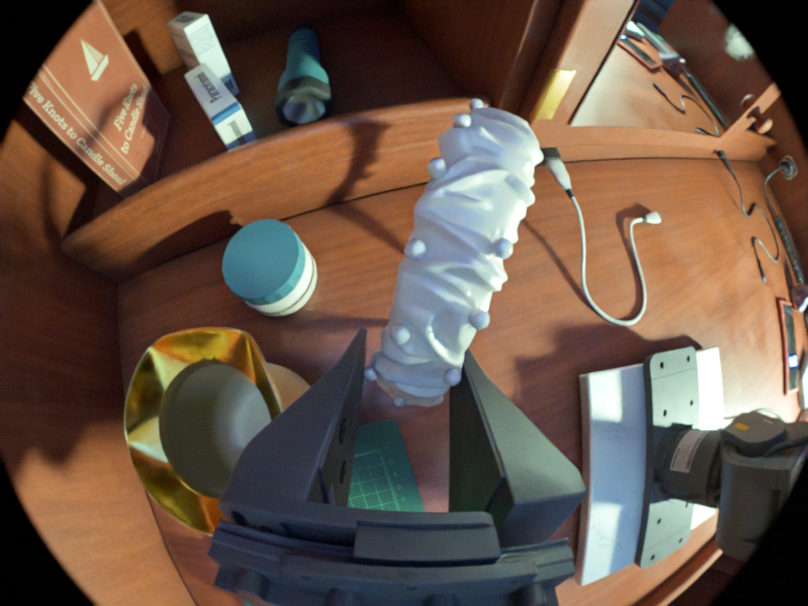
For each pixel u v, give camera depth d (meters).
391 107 0.185
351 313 0.237
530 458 0.072
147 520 0.173
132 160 0.168
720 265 0.263
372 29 0.266
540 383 0.227
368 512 0.057
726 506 0.090
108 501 0.140
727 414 0.216
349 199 0.263
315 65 0.198
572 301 0.244
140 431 0.117
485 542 0.052
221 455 0.185
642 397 0.206
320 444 0.073
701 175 0.301
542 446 0.076
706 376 0.211
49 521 0.073
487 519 0.057
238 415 0.210
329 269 0.245
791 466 0.050
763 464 0.071
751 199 0.306
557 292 0.245
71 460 0.121
